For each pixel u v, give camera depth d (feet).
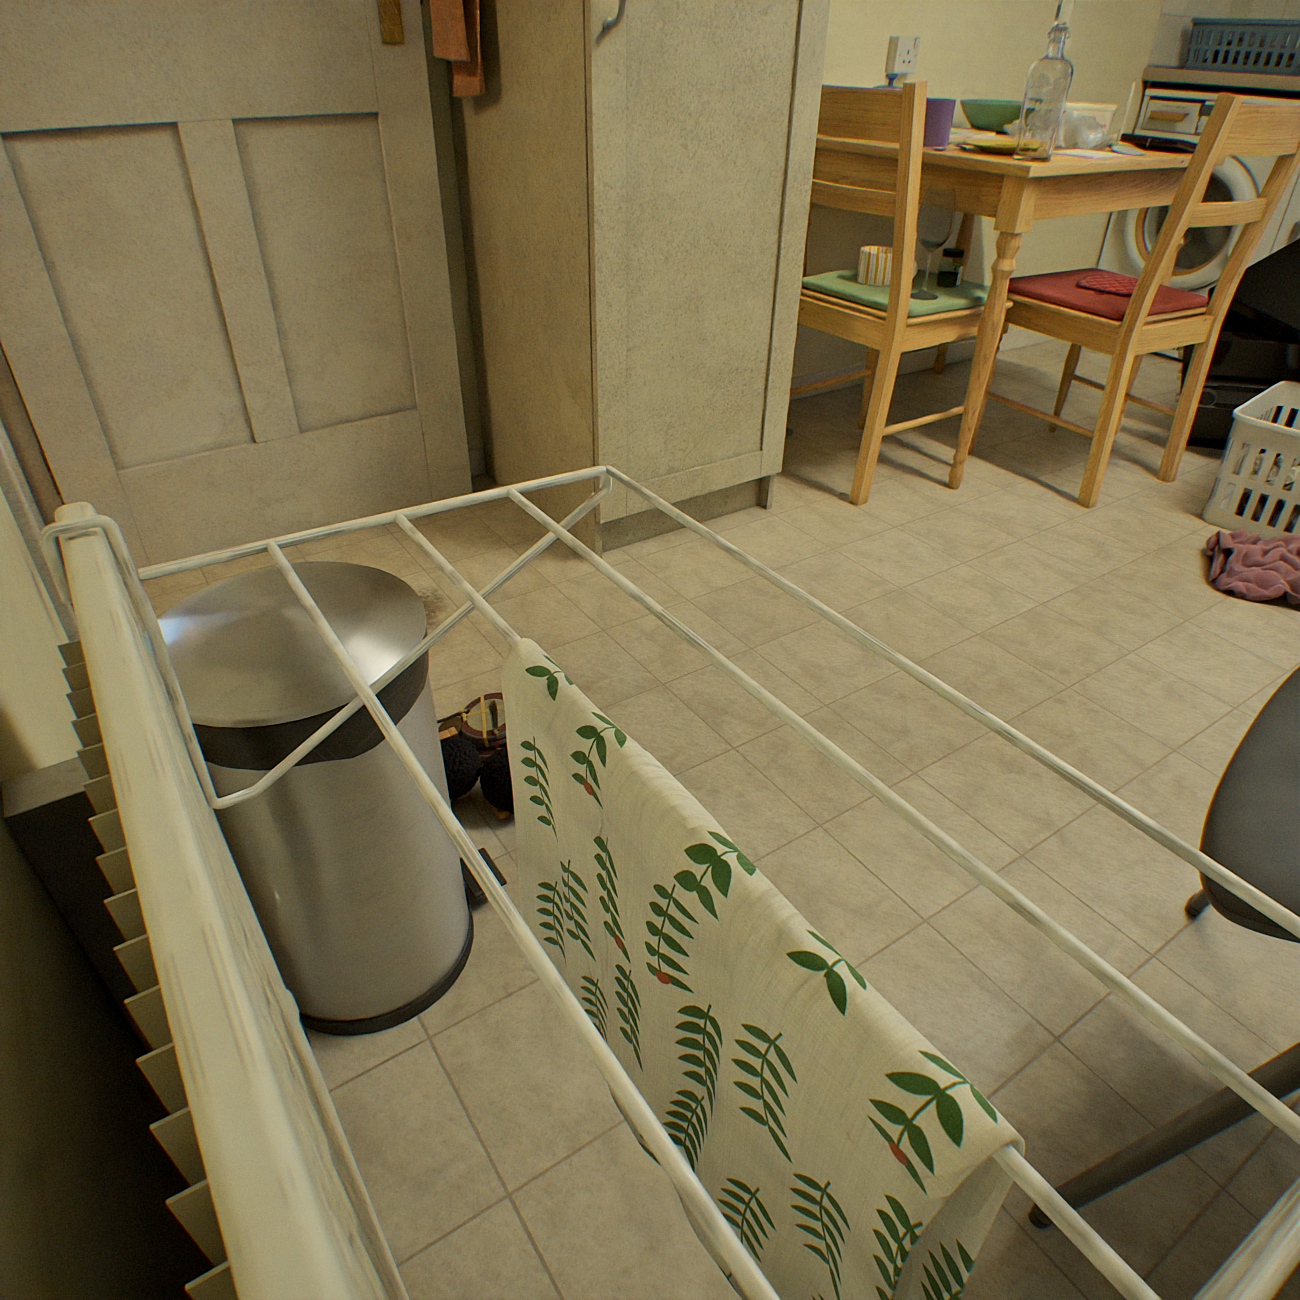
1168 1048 3.176
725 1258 0.663
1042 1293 2.532
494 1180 2.791
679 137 4.818
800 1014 0.892
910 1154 0.780
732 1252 0.661
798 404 8.802
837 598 5.752
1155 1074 3.093
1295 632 5.485
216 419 5.629
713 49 4.667
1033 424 8.448
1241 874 1.965
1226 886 1.000
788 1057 0.942
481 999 3.330
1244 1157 2.849
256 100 4.847
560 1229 2.675
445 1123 2.940
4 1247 0.773
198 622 2.534
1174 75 9.195
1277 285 7.020
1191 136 9.324
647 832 1.091
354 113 5.193
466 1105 2.992
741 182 5.184
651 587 5.840
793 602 5.705
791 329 5.949
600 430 5.485
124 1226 1.150
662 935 1.120
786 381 6.164
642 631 5.409
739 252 5.428
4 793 1.378
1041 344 10.756
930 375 9.646
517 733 1.380
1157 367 10.081
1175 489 7.257
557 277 5.279
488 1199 2.744
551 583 5.869
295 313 5.579
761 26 4.752
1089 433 6.728
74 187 4.616
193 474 5.676
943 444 7.982
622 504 5.886
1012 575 6.030
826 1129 0.934
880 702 4.856
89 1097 1.231
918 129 5.353
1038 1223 2.668
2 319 4.690
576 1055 3.149
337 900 2.777
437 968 3.261
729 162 5.071
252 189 5.096
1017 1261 2.604
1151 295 6.034
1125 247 10.185
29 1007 1.122
